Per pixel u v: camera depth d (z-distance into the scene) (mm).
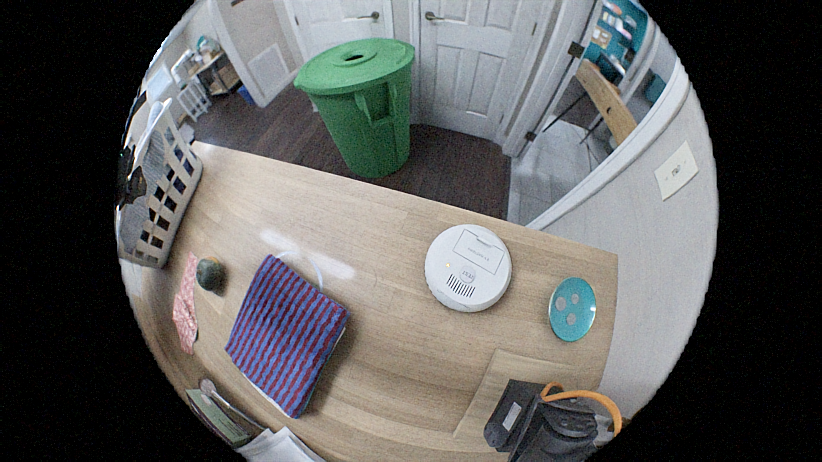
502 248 268
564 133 1825
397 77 864
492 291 243
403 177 1557
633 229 258
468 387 216
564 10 523
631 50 1348
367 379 223
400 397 212
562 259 294
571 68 792
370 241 316
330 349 215
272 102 2174
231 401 159
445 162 1617
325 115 998
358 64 848
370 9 921
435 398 210
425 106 1614
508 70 1087
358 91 801
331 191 357
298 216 336
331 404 200
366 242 315
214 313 243
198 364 177
